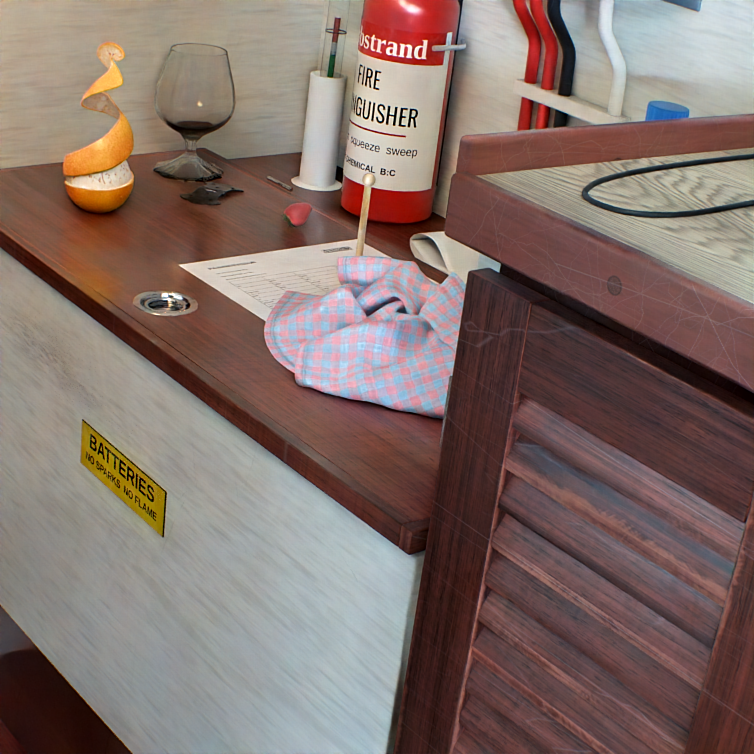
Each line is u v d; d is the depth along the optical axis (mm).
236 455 1166
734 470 755
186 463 1230
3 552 1577
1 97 1585
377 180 1619
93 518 1386
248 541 1174
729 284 755
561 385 844
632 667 842
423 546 1010
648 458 801
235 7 1726
